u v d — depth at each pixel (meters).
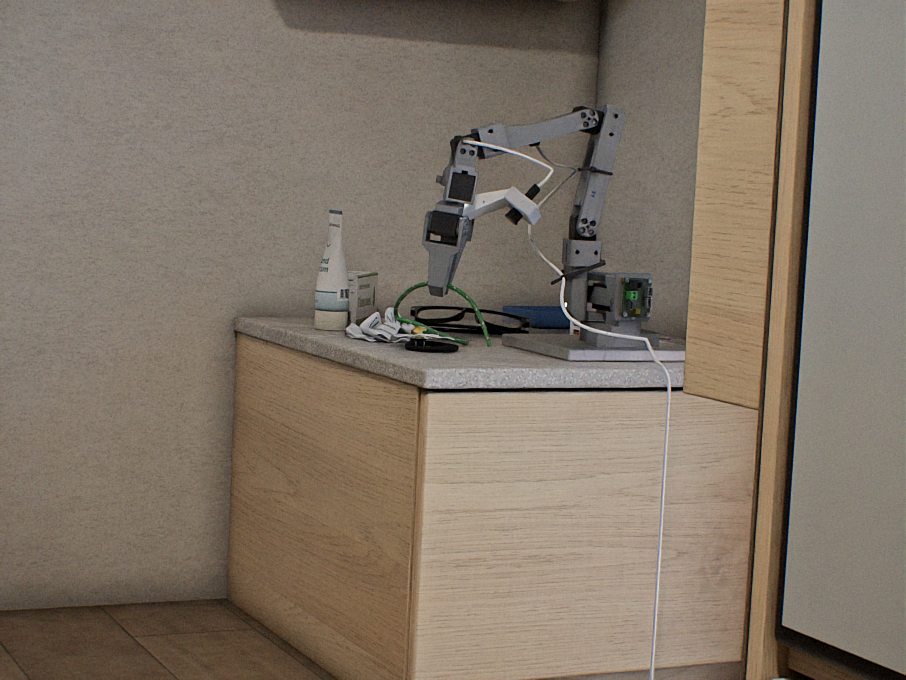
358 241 2.295
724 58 1.137
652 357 1.847
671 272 2.252
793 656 1.083
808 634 1.038
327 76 2.254
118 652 1.985
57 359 2.143
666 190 2.263
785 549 1.063
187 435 2.223
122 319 2.172
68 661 1.938
